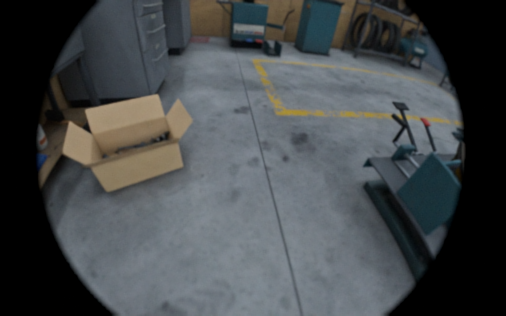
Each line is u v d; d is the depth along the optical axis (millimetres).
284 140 1163
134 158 745
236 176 909
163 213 727
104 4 813
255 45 2868
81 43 759
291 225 743
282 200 829
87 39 914
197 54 2415
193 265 597
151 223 690
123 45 986
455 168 610
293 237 705
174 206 756
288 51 3006
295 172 965
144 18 991
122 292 499
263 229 720
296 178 935
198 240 664
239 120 1288
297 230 728
